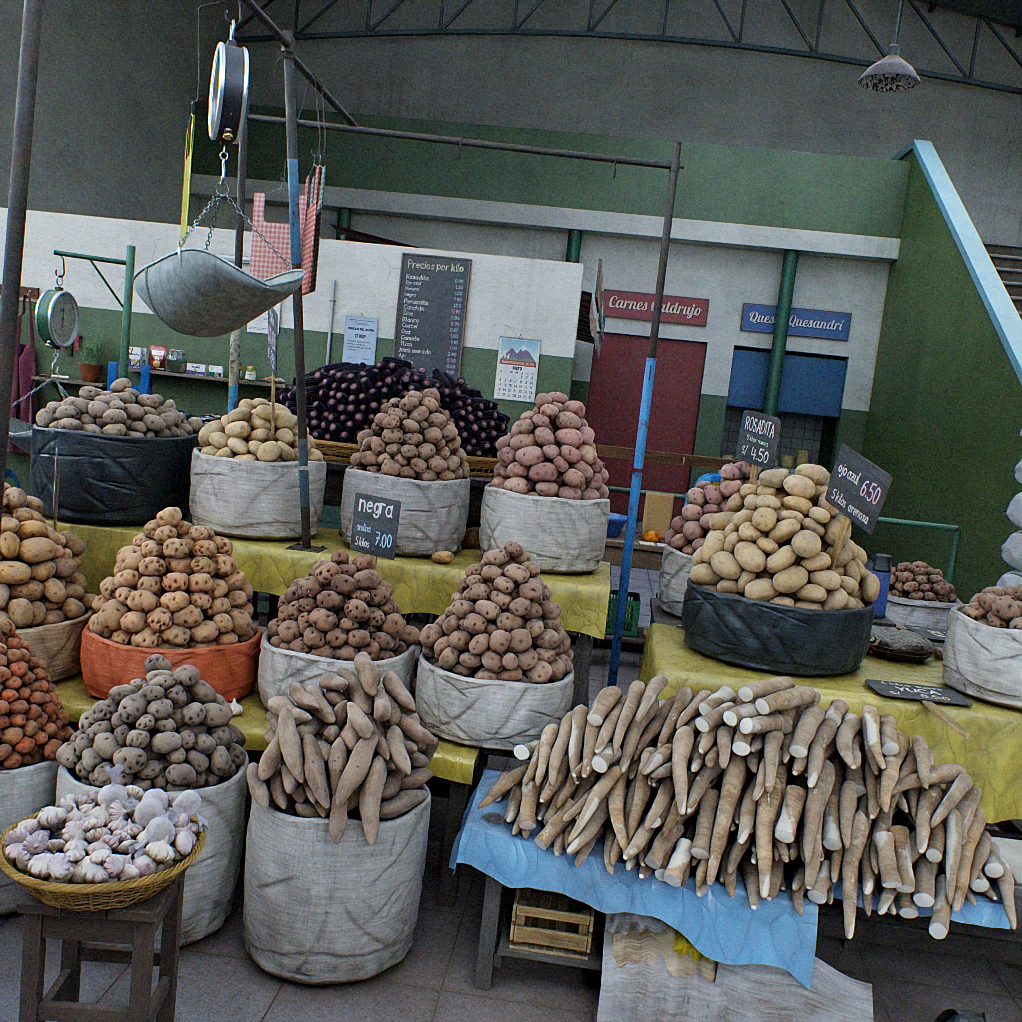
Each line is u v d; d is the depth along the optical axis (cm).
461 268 640.7
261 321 656.1
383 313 649.3
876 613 421.4
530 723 305.0
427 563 362.1
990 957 292.7
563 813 257.6
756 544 316.0
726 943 243.6
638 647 656.4
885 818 255.8
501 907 299.8
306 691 273.0
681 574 373.1
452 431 376.7
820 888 239.9
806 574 308.1
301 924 256.1
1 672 273.7
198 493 372.0
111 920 213.0
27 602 313.2
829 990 243.4
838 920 295.7
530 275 638.1
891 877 237.8
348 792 250.4
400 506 331.5
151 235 658.2
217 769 271.8
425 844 274.7
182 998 252.0
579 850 250.8
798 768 251.6
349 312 651.3
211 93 286.8
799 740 255.4
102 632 313.7
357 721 259.1
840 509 309.7
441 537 372.2
